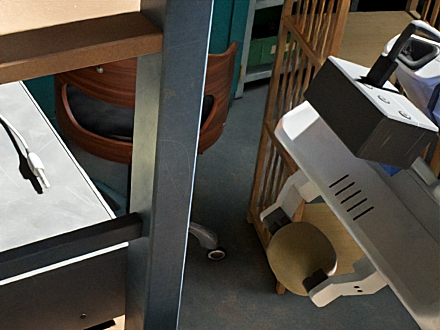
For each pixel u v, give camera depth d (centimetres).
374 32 167.4
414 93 52.3
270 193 191.3
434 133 41.5
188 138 57.1
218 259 196.9
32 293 69.4
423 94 51.1
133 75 147.0
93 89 152.8
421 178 46.0
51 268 68.8
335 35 144.8
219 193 221.8
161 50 51.8
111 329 77.3
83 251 61.2
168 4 49.6
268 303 184.7
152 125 56.2
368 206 47.2
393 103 41.8
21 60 47.4
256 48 267.4
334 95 43.3
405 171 47.4
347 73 42.9
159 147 56.4
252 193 204.9
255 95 270.9
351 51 159.3
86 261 70.3
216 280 191.2
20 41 49.6
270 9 299.1
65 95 163.9
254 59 269.9
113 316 76.7
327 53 149.0
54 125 230.6
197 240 204.1
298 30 166.0
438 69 47.7
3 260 58.2
